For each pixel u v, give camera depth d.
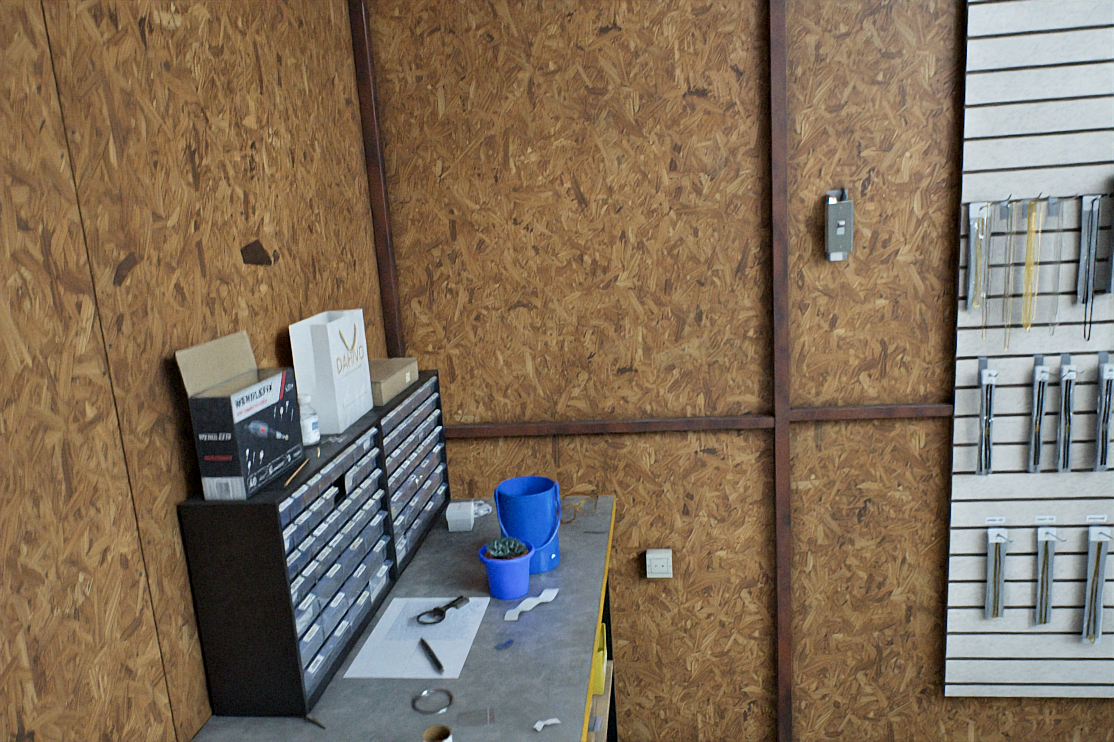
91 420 1.136
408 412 2.031
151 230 1.288
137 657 1.213
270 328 1.666
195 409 1.292
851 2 2.065
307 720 1.366
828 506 2.349
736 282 2.245
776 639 2.432
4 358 0.990
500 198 2.271
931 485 2.302
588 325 2.318
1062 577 2.274
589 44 2.158
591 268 2.283
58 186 1.091
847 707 2.475
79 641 1.096
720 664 2.493
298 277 1.805
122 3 1.239
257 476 1.350
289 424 1.462
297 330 1.638
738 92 2.141
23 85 1.038
